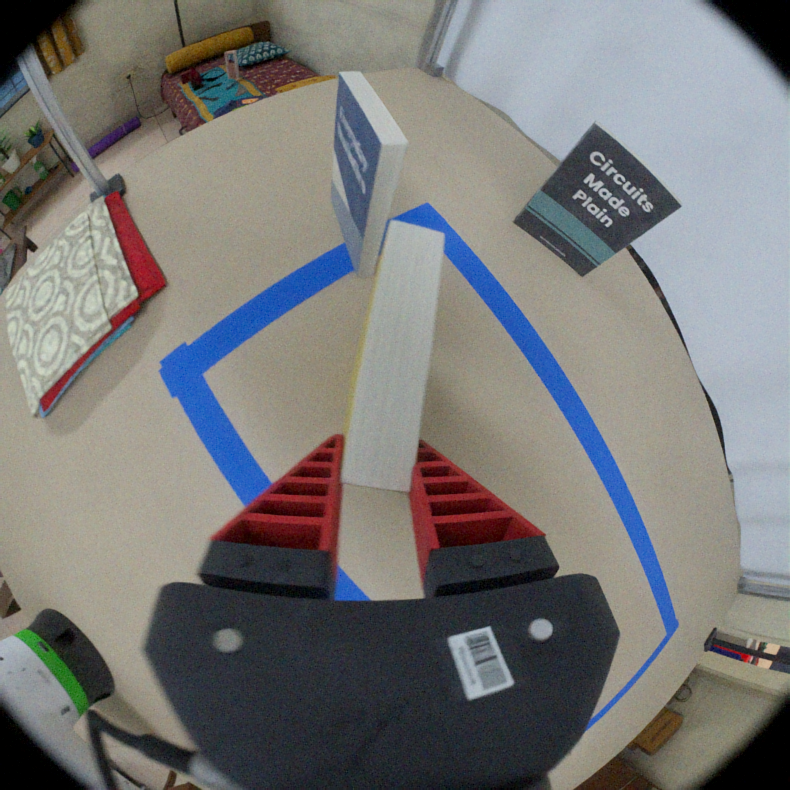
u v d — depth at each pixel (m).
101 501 0.231
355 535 0.281
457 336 0.333
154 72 0.951
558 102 0.339
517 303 0.356
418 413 0.122
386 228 0.341
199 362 0.279
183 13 0.609
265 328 0.298
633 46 0.155
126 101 1.004
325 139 0.354
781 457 0.272
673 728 0.631
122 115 1.087
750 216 0.198
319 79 0.863
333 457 0.127
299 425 0.289
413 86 0.418
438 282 0.133
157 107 1.262
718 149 0.176
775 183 0.121
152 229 0.290
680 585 0.347
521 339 0.348
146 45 0.679
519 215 0.362
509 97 0.410
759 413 0.323
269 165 0.332
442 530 0.092
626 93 0.240
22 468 0.202
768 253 0.196
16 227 0.910
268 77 0.949
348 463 0.114
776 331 0.229
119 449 0.247
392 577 0.279
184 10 0.588
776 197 0.133
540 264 0.375
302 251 0.318
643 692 0.298
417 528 0.102
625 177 0.222
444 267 0.345
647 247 0.414
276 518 0.087
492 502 0.100
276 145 0.340
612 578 0.322
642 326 0.402
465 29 0.320
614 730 0.271
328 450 0.127
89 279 0.236
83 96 0.661
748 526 0.391
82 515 0.221
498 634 0.050
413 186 0.361
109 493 0.236
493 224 0.373
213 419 0.274
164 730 0.168
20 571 0.165
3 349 0.212
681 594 0.345
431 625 0.053
